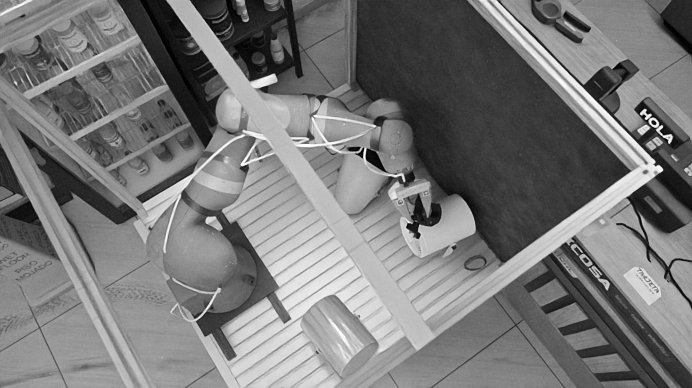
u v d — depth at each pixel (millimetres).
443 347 2502
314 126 1442
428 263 1932
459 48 1377
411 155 1507
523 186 1498
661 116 1530
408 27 1543
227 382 1795
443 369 2468
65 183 2102
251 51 2891
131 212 2579
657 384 1731
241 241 1925
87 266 943
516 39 1099
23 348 2506
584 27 2001
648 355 1617
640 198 1762
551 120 1212
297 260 1937
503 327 2533
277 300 1857
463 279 1911
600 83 1655
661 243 1732
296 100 1437
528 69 1181
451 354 2491
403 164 1506
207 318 1830
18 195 2463
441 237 1762
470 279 1911
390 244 1957
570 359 2232
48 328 2537
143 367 894
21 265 2307
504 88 1303
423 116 1813
